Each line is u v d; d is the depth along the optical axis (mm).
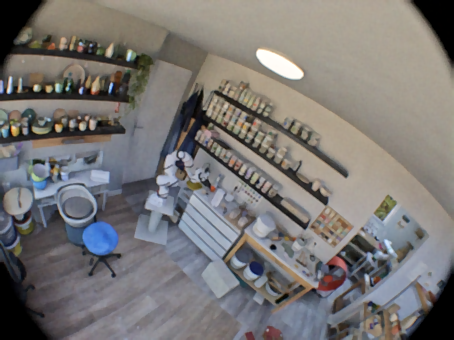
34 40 691
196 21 953
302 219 1999
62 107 1293
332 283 2406
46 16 647
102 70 1438
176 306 1652
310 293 2557
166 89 2457
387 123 777
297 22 447
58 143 1265
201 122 2711
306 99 1994
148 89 2221
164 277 1909
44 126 1101
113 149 2144
